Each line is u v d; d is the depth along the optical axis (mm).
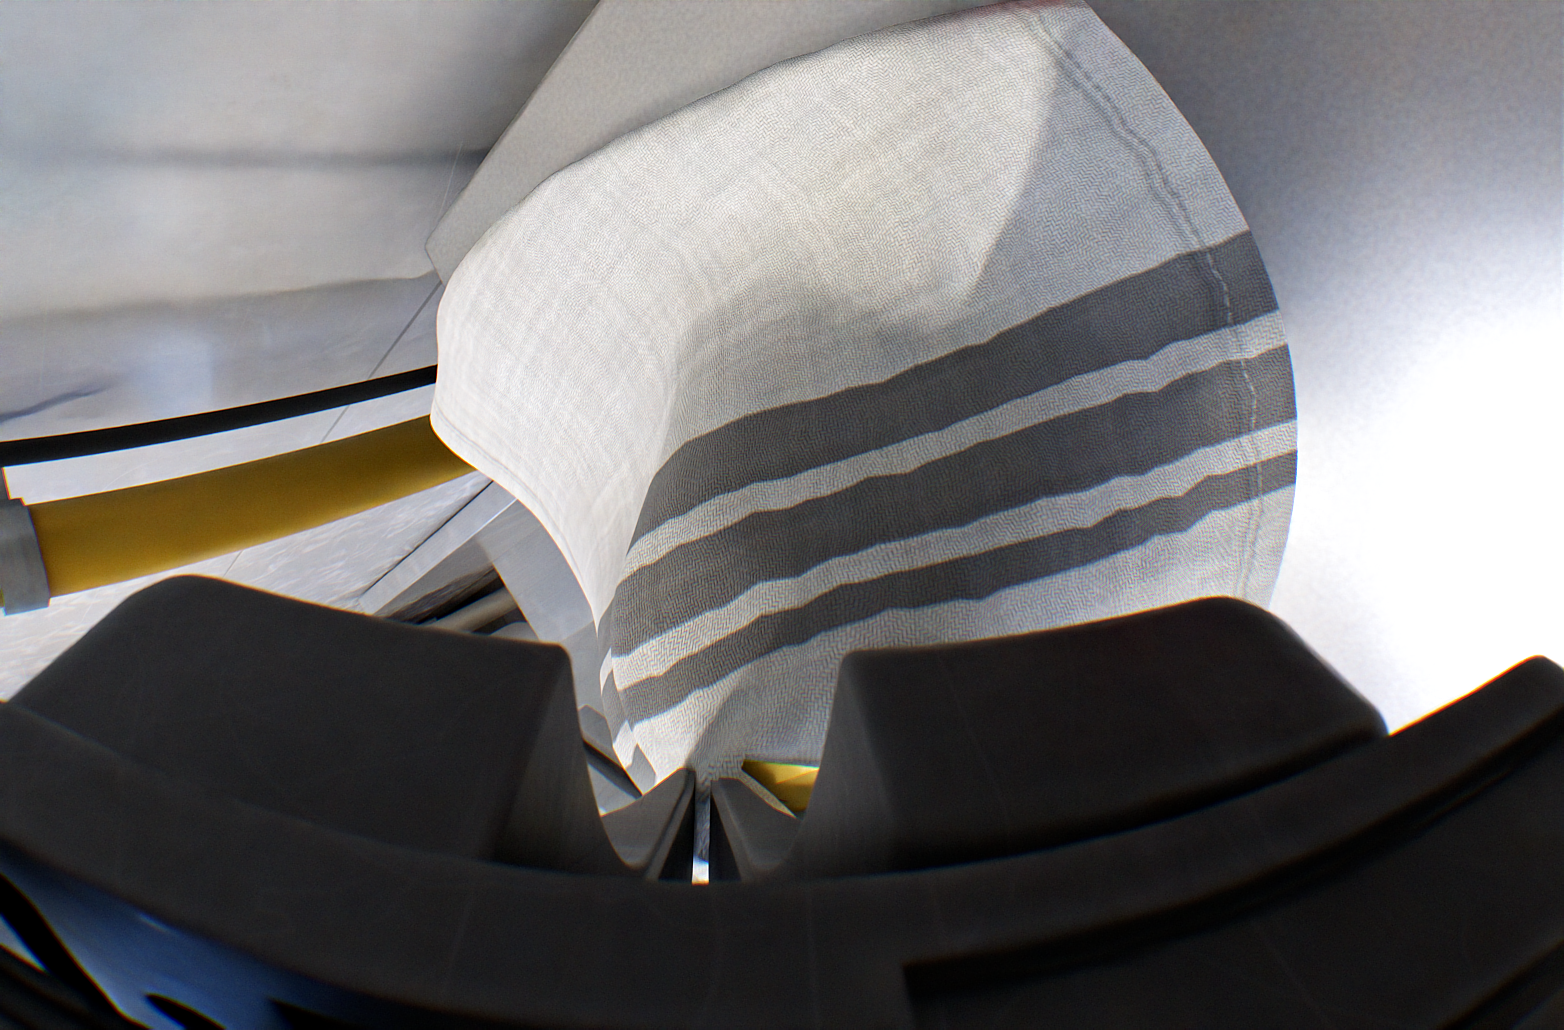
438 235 239
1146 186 128
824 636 90
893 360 137
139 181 170
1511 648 69
